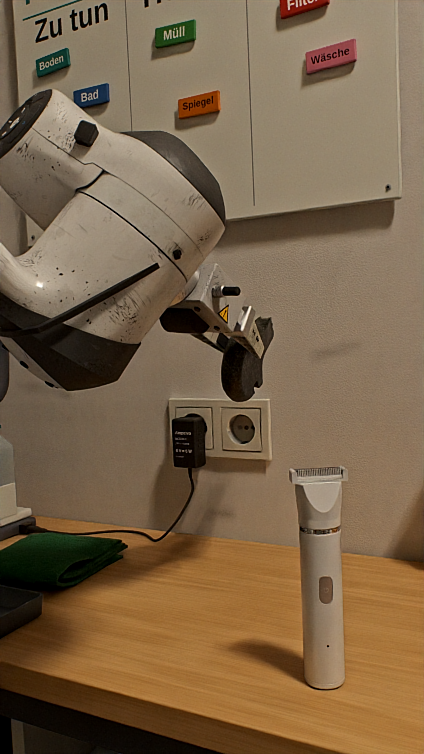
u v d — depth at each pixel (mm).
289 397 842
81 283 407
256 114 815
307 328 823
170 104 870
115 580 758
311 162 788
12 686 575
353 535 817
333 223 797
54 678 551
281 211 810
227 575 758
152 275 421
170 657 571
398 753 430
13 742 623
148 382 941
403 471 782
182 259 431
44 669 560
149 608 676
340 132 769
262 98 810
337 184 775
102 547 811
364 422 799
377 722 464
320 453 829
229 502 895
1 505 931
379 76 743
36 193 464
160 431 938
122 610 674
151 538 897
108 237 408
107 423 981
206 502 912
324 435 824
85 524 992
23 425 1060
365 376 794
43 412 1038
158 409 937
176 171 413
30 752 624
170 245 420
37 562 736
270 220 834
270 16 796
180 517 934
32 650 595
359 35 749
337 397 812
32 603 654
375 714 474
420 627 607
